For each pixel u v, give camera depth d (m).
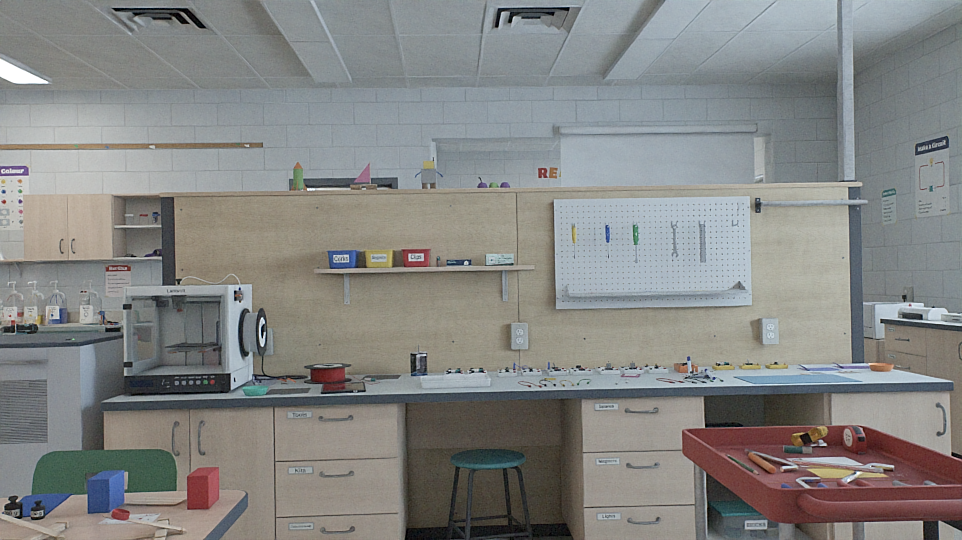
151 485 2.109
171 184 7.508
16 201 7.449
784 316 3.923
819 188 3.934
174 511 1.757
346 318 3.838
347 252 3.676
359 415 3.187
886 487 1.379
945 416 3.236
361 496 3.186
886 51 6.698
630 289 3.864
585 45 6.308
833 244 3.935
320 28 5.606
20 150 7.457
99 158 7.484
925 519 1.382
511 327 3.830
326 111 7.569
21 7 5.269
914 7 5.599
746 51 6.586
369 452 3.188
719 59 6.811
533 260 3.876
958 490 1.384
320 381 3.544
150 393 3.336
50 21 5.549
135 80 7.167
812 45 6.461
